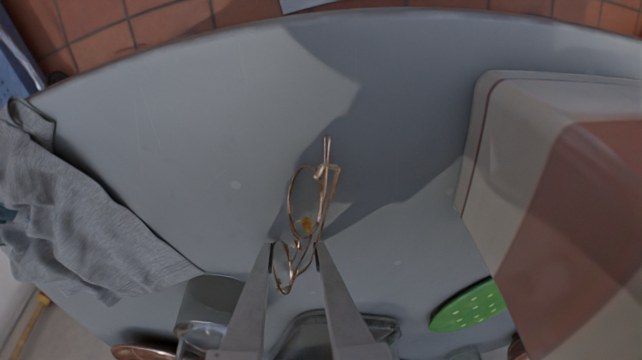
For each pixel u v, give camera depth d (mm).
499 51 139
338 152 177
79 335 614
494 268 149
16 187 140
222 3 724
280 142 171
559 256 93
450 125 168
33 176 148
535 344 104
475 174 168
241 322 130
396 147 177
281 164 180
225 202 197
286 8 740
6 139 138
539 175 105
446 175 192
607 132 81
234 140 168
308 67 144
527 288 116
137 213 200
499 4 735
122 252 216
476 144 162
